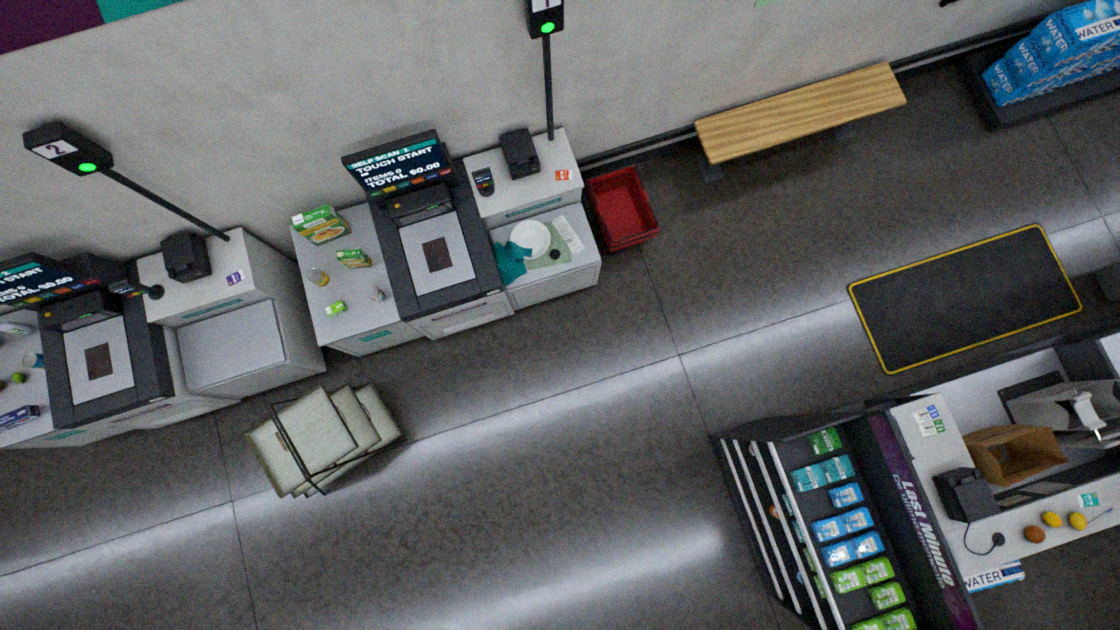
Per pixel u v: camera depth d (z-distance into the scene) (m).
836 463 2.561
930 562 2.273
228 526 3.603
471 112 2.793
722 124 3.565
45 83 1.879
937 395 2.826
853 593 2.498
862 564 2.518
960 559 2.678
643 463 3.610
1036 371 3.109
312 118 2.465
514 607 3.466
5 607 3.545
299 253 3.223
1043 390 3.031
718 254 3.861
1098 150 3.932
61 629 3.511
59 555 3.597
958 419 3.071
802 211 3.904
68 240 2.757
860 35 3.274
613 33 2.556
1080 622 3.367
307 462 3.024
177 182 2.594
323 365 3.661
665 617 3.433
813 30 3.062
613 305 3.813
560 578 3.491
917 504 2.235
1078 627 3.362
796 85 3.628
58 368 2.973
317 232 3.075
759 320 3.767
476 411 3.701
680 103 3.373
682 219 3.916
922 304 3.747
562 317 3.806
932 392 3.102
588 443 3.643
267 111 2.335
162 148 2.349
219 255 3.070
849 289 3.784
